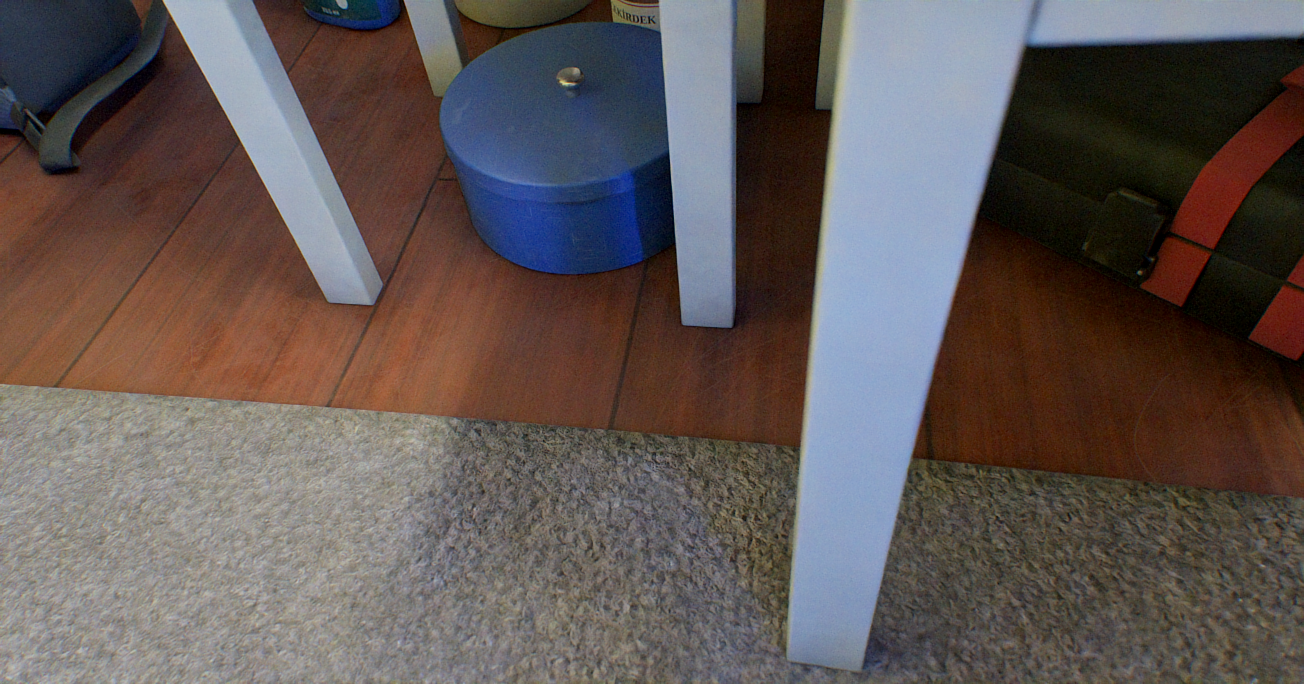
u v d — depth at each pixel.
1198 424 0.524
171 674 0.480
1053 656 0.441
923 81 0.199
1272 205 0.493
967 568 0.472
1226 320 0.550
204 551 0.525
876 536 0.346
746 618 0.465
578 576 0.489
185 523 0.539
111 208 0.753
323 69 0.867
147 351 0.643
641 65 0.664
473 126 0.635
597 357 0.599
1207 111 0.533
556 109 0.637
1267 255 0.506
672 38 0.445
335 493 0.541
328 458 0.558
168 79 0.876
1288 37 0.706
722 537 0.496
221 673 0.477
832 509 0.337
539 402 0.578
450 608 0.485
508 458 0.544
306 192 0.573
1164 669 0.434
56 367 0.641
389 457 0.554
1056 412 0.537
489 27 0.891
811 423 0.300
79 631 0.502
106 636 0.498
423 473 0.544
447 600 0.488
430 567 0.502
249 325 0.651
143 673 0.482
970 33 0.190
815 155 0.714
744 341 0.595
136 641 0.494
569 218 0.609
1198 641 0.441
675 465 0.529
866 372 0.275
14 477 0.574
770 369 0.577
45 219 0.751
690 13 0.433
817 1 0.861
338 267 0.624
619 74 0.658
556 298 0.639
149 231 0.730
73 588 0.519
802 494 0.334
